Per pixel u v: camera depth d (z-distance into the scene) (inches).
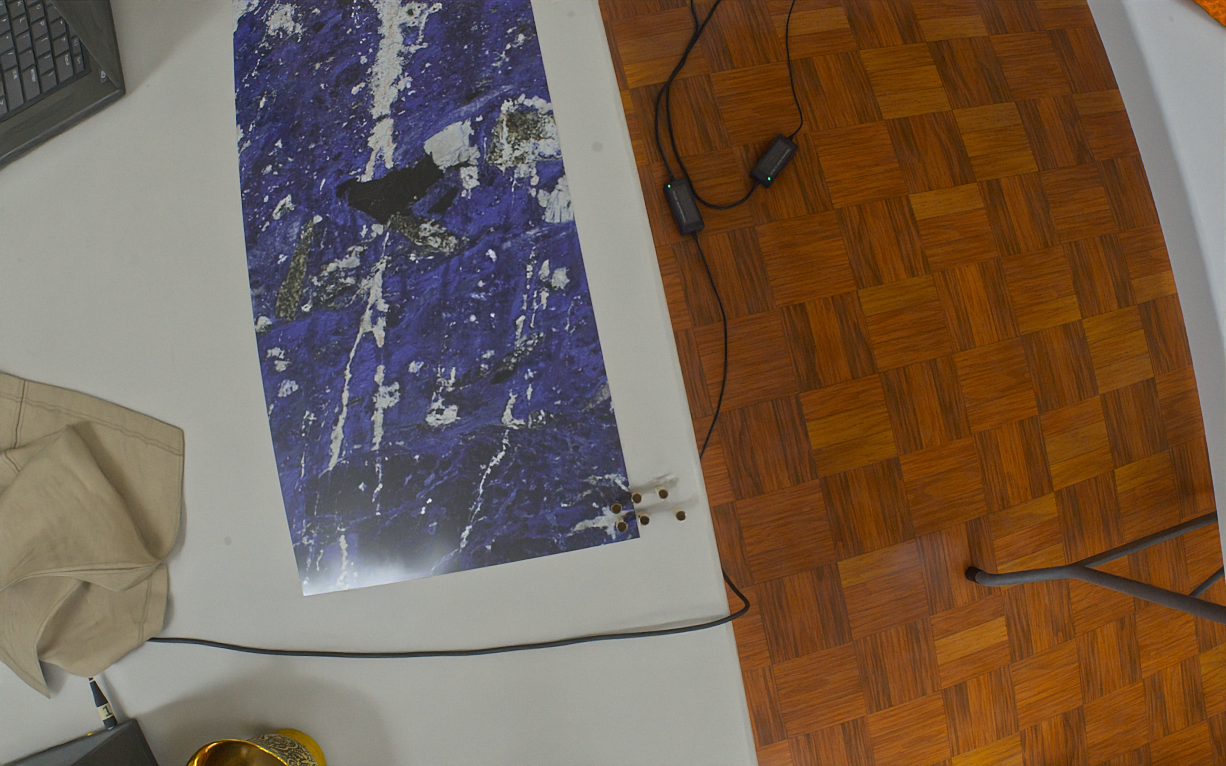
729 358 48.36
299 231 19.62
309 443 19.26
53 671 18.79
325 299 19.50
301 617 19.00
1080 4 50.31
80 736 18.67
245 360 19.43
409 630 19.01
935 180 49.20
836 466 47.95
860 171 49.20
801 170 49.17
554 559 19.15
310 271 19.55
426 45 19.97
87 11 17.11
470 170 19.73
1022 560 47.58
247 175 19.72
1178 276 21.26
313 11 20.05
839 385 48.28
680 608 19.08
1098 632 47.23
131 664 18.84
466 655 18.85
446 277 19.55
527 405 19.35
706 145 49.24
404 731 18.82
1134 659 47.09
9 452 18.43
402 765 18.75
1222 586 47.43
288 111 19.84
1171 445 48.11
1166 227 21.34
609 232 19.68
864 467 47.96
